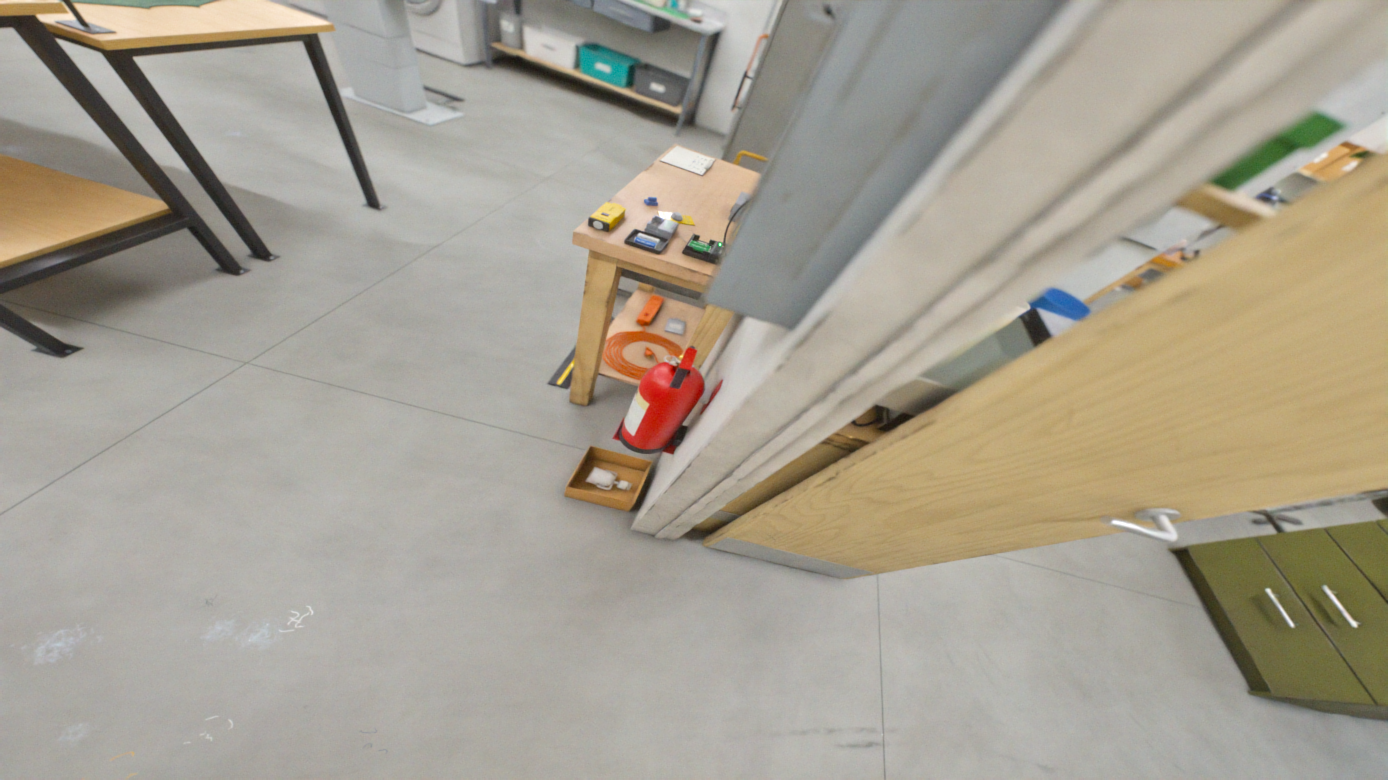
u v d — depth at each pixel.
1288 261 0.325
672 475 1.027
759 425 0.672
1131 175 0.287
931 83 0.309
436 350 1.653
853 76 0.314
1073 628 1.630
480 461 1.412
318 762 0.891
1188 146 0.274
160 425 1.219
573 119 3.560
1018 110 0.273
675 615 1.269
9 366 1.211
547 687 1.076
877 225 0.409
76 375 1.244
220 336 1.446
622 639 1.190
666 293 2.122
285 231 1.841
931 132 0.336
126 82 1.163
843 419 0.616
